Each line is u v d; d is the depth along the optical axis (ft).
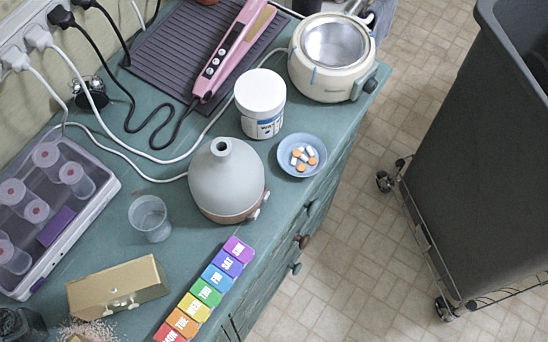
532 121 2.625
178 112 2.637
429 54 6.186
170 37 2.848
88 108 2.574
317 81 2.454
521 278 3.461
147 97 2.681
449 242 4.126
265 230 2.345
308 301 4.854
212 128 2.592
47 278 2.247
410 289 4.896
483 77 2.959
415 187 4.496
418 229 4.568
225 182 2.051
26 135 2.592
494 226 3.333
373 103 5.863
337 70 2.424
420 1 6.587
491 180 3.194
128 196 2.425
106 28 2.703
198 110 2.616
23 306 2.191
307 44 2.638
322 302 4.849
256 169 2.121
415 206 4.517
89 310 1.979
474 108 3.151
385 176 5.143
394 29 6.367
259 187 2.158
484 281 3.732
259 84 2.345
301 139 2.517
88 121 2.617
